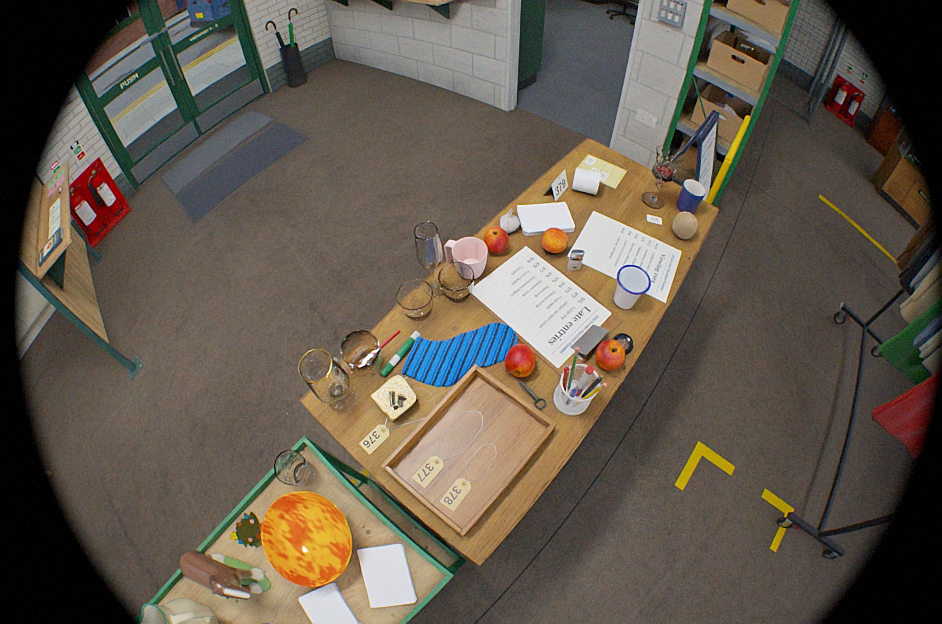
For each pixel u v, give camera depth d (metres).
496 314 1.009
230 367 1.906
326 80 3.575
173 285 2.209
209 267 2.276
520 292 1.041
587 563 1.426
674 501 1.542
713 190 1.244
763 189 2.660
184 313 2.090
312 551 0.799
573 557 1.444
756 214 2.495
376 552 0.803
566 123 2.984
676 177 2.512
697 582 1.322
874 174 3.082
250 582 0.733
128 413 1.722
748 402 1.766
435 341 0.971
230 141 3.073
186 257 2.335
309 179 2.674
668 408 1.779
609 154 1.362
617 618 1.278
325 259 2.273
